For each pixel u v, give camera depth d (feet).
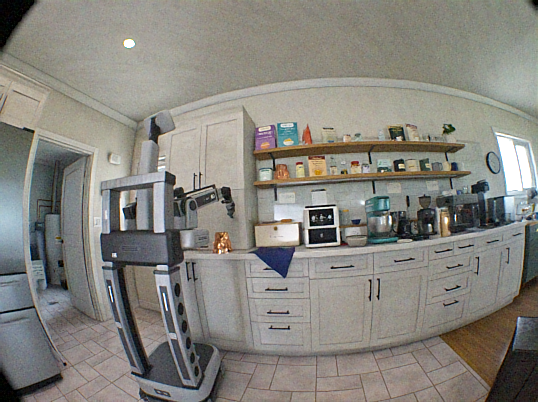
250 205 5.928
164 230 2.552
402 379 2.828
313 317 4.348
